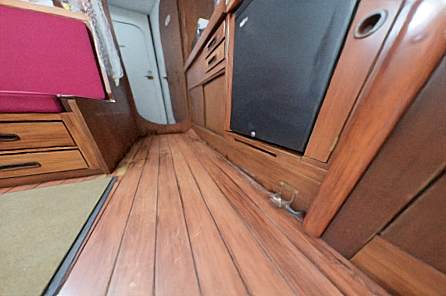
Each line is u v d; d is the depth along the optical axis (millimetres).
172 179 591
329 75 263
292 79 332
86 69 826
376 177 215
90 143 546
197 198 467
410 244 195
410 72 161
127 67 1993
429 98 161
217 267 264
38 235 318
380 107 188
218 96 836
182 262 272
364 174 229
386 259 222
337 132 270
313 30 271
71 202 429
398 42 165
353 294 227
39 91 768
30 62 732
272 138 432
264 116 447
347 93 244
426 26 146
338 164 248
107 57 919
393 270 217
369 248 241
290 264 270
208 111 1068
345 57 238
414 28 153
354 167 227
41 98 430
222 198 468
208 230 344
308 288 234
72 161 551
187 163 765
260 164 524
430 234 178
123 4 1649
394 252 212
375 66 208
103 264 267
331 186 266
